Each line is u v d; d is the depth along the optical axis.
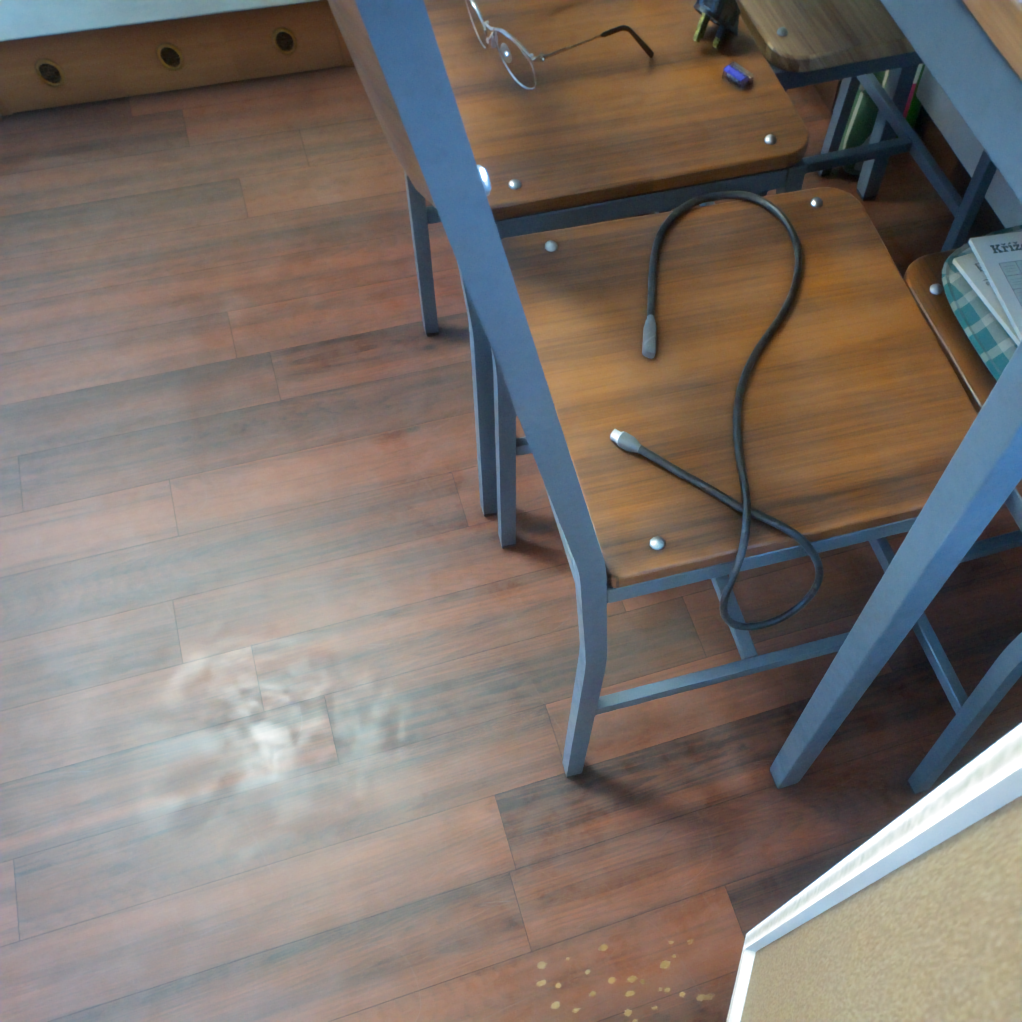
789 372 0.668
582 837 0.953
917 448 0.648
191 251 1.247
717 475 0.626
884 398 0.665
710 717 1.019
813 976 0.518
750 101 0.791
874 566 1.117
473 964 0.894
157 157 1.315
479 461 1.014
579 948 0.907
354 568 1.064
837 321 0.692
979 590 1.113
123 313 1.194
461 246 0.318
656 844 0.956
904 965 0.351
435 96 0.268
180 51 1.330
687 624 1.065
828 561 1.115
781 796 0.987
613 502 0.611
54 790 0.934
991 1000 0.259
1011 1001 0.246
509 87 0.776
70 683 0.982
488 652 1.033
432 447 1.142
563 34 0.810
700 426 0.642
